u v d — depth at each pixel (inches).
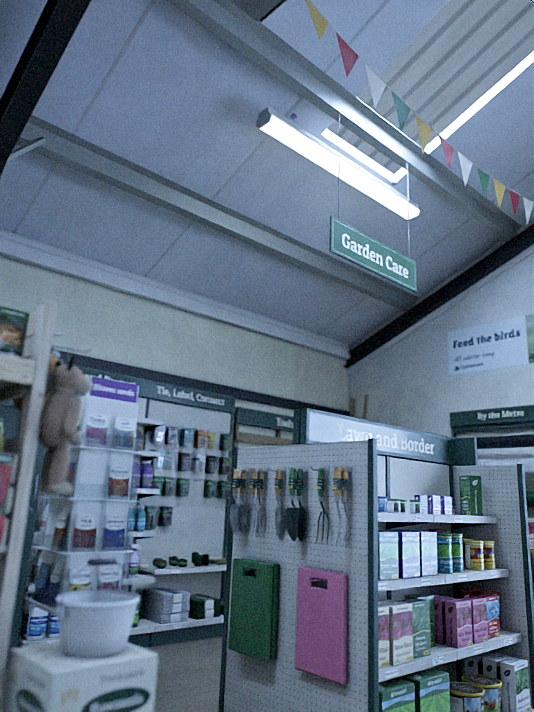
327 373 272.45
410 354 258.85
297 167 179.79
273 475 107.14
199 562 191.13
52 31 116.00
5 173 159.63
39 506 171.47
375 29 145.86
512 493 126.09
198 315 225.07
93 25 130.87
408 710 87.86
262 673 99.30
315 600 91.80
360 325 271.76
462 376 237.11
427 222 216.33
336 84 156.87
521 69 166.51
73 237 185.51
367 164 185.30
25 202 169.58
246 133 164.87
